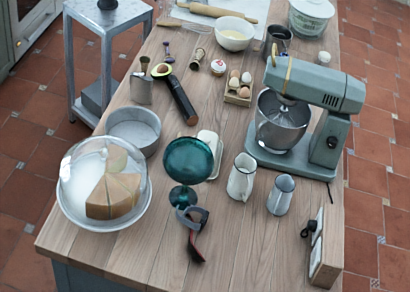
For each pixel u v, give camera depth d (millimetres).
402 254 2629
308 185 1604
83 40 3638
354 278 2470
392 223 2791
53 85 3204
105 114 1695
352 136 3318
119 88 1810
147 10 2466
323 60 2106
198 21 2254
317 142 1572
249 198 1524
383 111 3606
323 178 1607
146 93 1732
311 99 1467
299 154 1652
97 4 2424
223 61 2044
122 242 1334
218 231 1414
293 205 1531
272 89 1503
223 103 1841
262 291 1291
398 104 3716
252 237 1417
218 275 1308
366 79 3890
